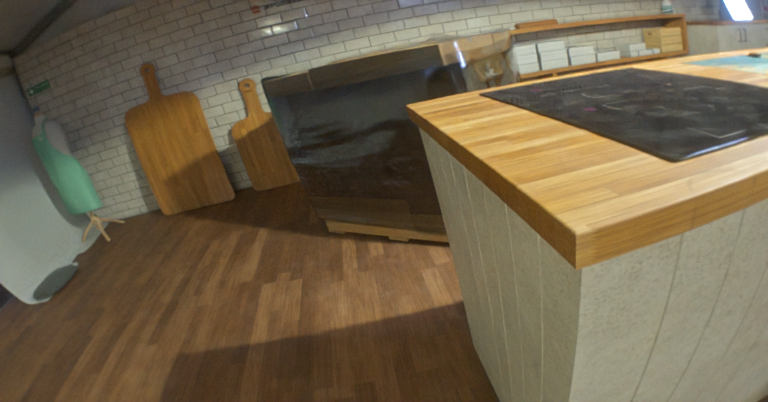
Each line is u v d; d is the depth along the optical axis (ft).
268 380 3.852
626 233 0.802
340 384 3.662
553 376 1.320
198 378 3.985
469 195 1.886
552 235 0.910
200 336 4.798
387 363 3.854
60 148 8.194
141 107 9.298
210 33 9.026
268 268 6.335
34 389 3.773
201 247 7.673
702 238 0.916
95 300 6.193
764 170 0.807
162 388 3.845
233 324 4.973
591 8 9.981
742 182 0.803
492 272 1.902
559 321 1.125
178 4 8.537
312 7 9.138
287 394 3.614
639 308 0.999
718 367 1.382
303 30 9.370
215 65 9.415
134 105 9.489
